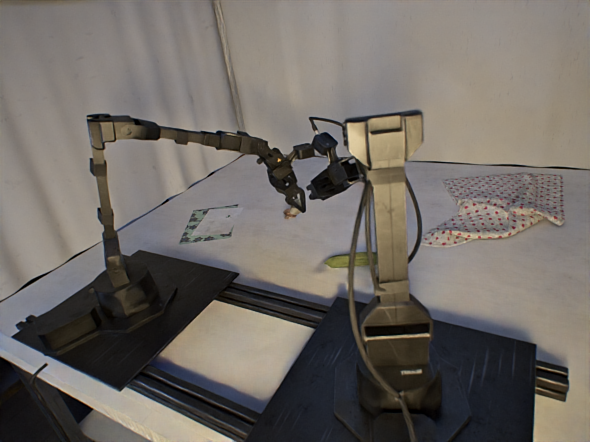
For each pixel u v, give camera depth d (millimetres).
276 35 1673
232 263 1146
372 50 1524
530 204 1153
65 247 1292
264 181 1672
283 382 699
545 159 1406
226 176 1789
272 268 1095
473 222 1135
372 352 589
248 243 1234
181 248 1265
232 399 738
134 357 804
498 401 614
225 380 779
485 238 1069
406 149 490
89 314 870
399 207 514
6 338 995
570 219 1106
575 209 1147
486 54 1344
